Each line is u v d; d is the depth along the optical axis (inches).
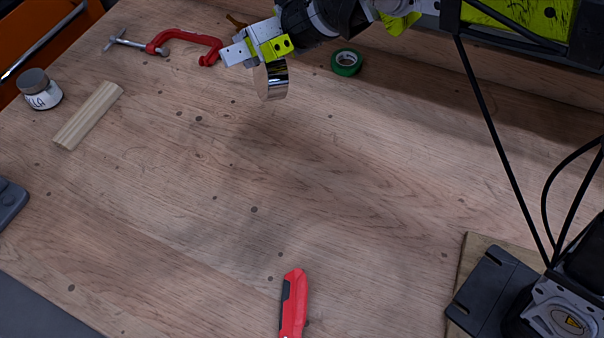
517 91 28.90
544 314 15.83
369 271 22.62
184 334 21.40
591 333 14.14
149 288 22.86
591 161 25.45
